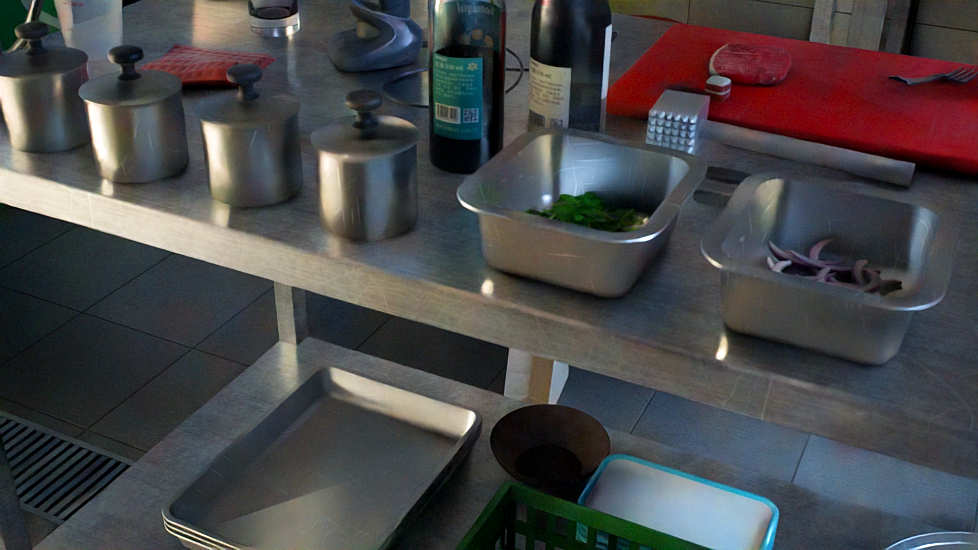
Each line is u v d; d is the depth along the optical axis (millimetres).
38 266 2531
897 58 1242
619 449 1681
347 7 1440
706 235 770
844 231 848
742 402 757
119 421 2042
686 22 3110
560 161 933
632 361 783
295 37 1332
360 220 879
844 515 1562
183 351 2243
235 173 921
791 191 855
